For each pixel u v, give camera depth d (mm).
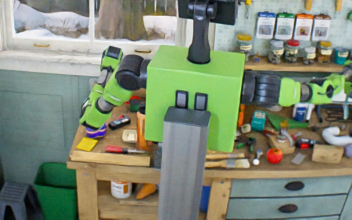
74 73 2505
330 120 2228
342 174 1841
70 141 2660
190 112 1359
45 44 2528
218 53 1500
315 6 2271
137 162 1912
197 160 1325
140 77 1494
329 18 2246
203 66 1403
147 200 2217
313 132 2138
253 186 1948
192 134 1304
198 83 1369
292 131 2157
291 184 1918
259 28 2299
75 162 1927
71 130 2636
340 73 1674
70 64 2491
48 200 2476
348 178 1903
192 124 1295
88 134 2100
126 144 2069
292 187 1910
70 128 2632
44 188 2441
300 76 2406
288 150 1974
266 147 2035
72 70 2500
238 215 2006
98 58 2457
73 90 2550
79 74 2504
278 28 2289
